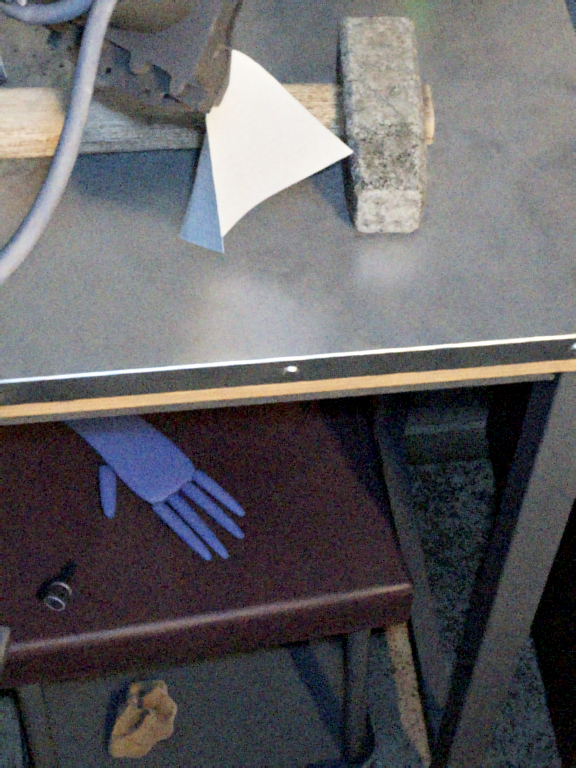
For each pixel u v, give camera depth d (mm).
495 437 1567
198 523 1200
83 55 488
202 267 793
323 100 821
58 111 808
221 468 1240
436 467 1744
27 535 1199
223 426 1264
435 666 1436
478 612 1114
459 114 863
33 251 796
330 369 771
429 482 1732
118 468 1229
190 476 1227
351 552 1198
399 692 1581
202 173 694
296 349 763
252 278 789
